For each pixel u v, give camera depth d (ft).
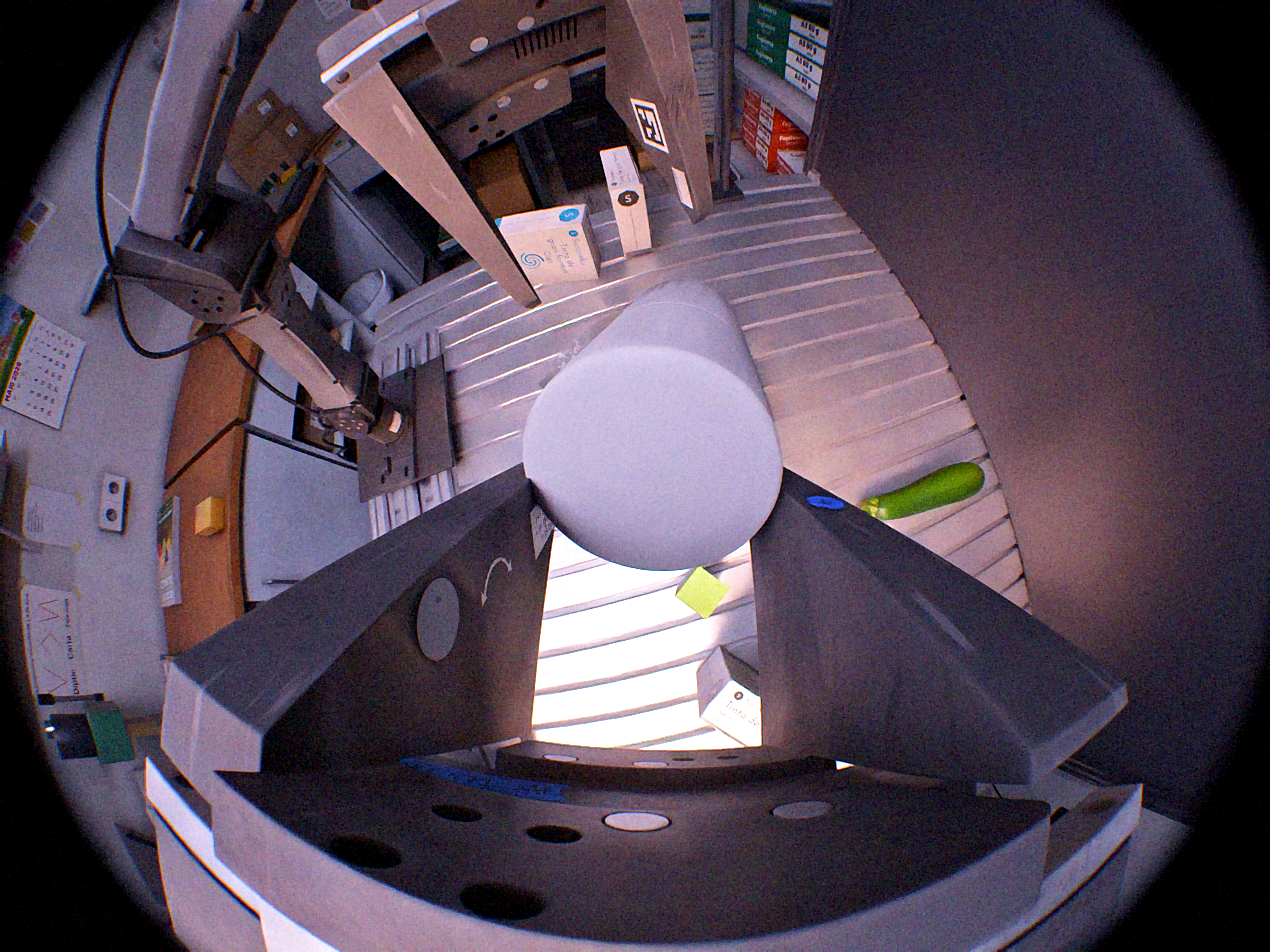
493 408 1.753
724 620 1.406
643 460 0.236
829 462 1.492
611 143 4.863
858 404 1.531
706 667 1.270
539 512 0.290
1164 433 0.396
